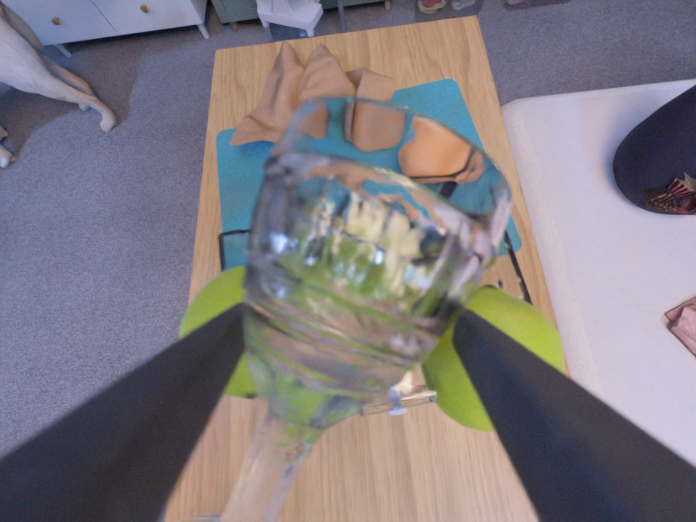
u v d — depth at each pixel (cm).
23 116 153.1
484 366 7.4
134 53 159.5
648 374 44.0
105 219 130.0
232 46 154.4
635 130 49.4
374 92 37.0
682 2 136.4
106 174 137.2
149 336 112.7
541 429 5.2
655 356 44.6
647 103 57.2
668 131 43.3
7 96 158.6
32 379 111.9
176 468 5.5
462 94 42.4
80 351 113.4
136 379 5.7
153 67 155.1
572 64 131.8
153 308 115.9
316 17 114.5
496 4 146.3
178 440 5.6
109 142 142.8
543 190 54.2
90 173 138.3
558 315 48.8
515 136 58.9
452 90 42.3
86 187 136.1
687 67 126.0
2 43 105.5
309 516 29.3
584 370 45.5
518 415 5.9
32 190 138.4
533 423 5.5
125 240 126.0
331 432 31.3
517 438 5.9
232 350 8.1
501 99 129.7
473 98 42.1
